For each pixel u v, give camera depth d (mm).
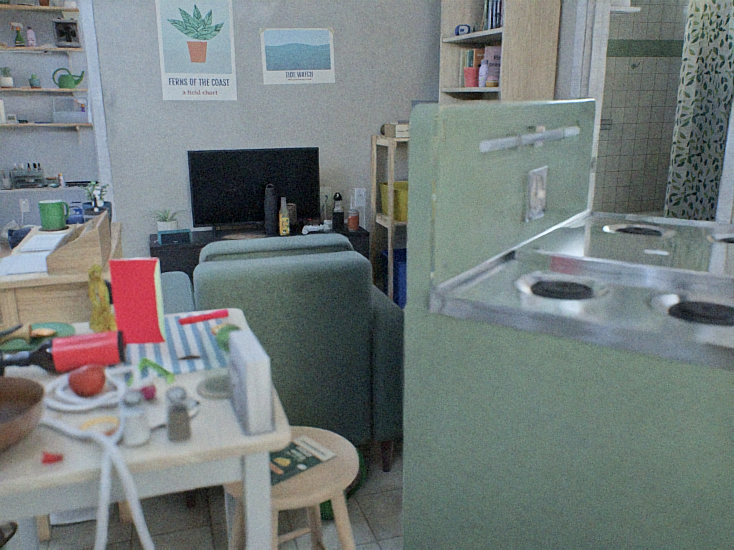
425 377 1281
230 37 3696
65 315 1844
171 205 3828
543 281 1333
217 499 2165
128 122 3651
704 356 989
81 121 6023
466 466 1274
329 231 3751
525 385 1166
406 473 1361
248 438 1067
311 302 2017
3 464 1001
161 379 1288
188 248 3522
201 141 3789
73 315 1850
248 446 1055
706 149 4124
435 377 1268
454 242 1287
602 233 1650
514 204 1522
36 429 1102
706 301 1203
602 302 1193
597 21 2810
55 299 1825
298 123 3926
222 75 3733
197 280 1916
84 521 2064
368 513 2088
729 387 983
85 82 6136
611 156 4616
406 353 1293
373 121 4058
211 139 3802
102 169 3660
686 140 4067
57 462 1004
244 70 3762
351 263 2037
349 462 1518
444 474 1308
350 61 3926
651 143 4686
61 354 1291
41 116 6100
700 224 1874
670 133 4712
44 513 1035
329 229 3749
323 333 2052
